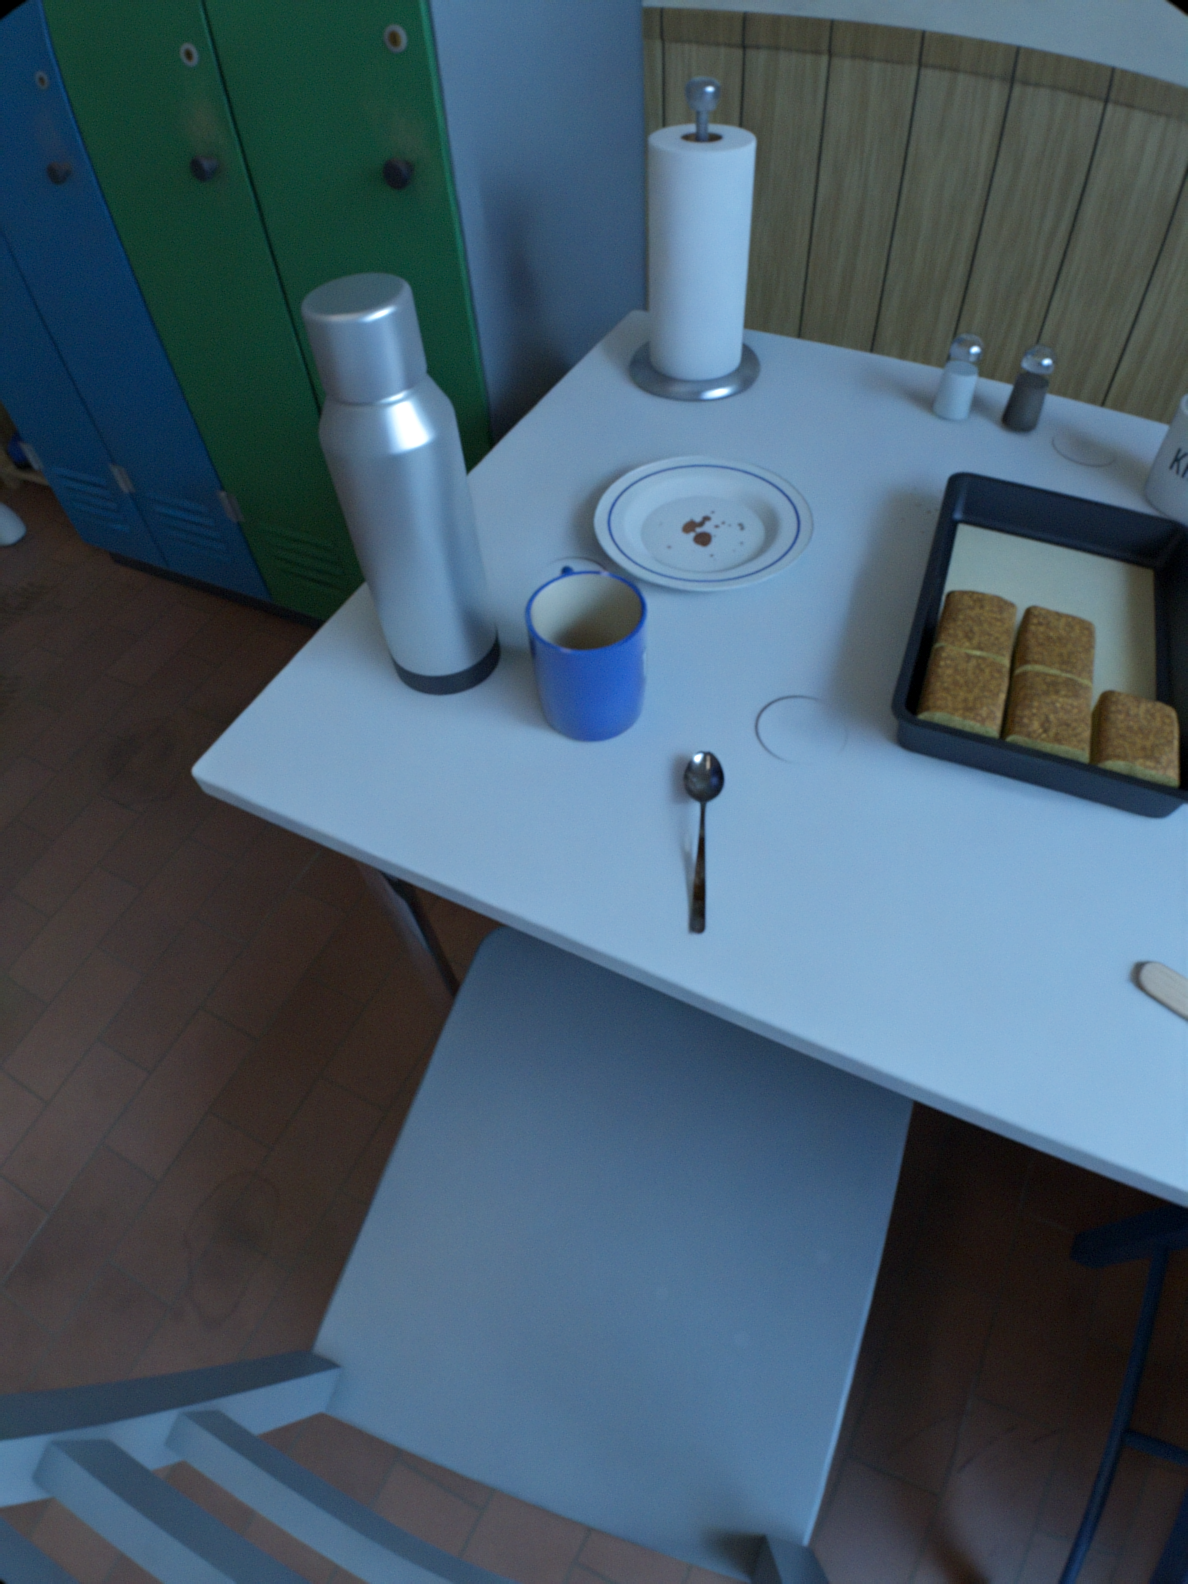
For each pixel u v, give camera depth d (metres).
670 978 0.502
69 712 1.671
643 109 1.139
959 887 0.527
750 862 0.545
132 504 1.632
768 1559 0.496
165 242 1.070
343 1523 0.366
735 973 0.501
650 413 0.866
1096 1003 0.477
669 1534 0.541
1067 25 0.833
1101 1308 0.976
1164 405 1.134
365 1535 0.365
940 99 0.973
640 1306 0.634
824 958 0.504
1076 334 1.122
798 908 0.524
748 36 1.005
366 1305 0.641
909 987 0.490
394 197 0.887
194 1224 1.094
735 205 0.742
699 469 0.772
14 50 0.885
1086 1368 0.938
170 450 1.437
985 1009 0.480
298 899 1.388
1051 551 0.710
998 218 1.055
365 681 0.658
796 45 0.990
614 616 0.600
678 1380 0.602
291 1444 0.937
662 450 0.825
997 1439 0.903
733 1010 0.491
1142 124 0.883
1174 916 0.506
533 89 0.903
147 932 1.364
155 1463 0.381
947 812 0.560
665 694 0.635
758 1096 0.725
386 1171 0.703
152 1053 1.240
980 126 0.977
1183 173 0.902
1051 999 0.481
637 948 0.514
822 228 1.172
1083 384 1.169
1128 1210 1.042
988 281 1.124
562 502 0.782
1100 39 0.827
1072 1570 0.665
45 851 1.470
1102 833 0.544
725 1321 0.624
